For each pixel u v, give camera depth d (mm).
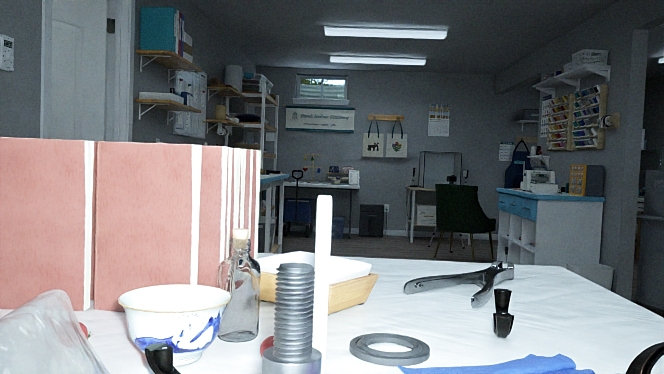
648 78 7957
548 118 5664
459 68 7752
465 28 5484
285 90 8256
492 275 776
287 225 8127
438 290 755
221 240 621
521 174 8122
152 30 3718
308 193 8314
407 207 8188
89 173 589
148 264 583
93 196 627
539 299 726
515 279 850
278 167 8313
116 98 3565
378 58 7118
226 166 627
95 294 595
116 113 3569
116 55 3552
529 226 4896
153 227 581
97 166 589
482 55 6782
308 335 278
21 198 579
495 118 8165
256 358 472
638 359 449
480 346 527
